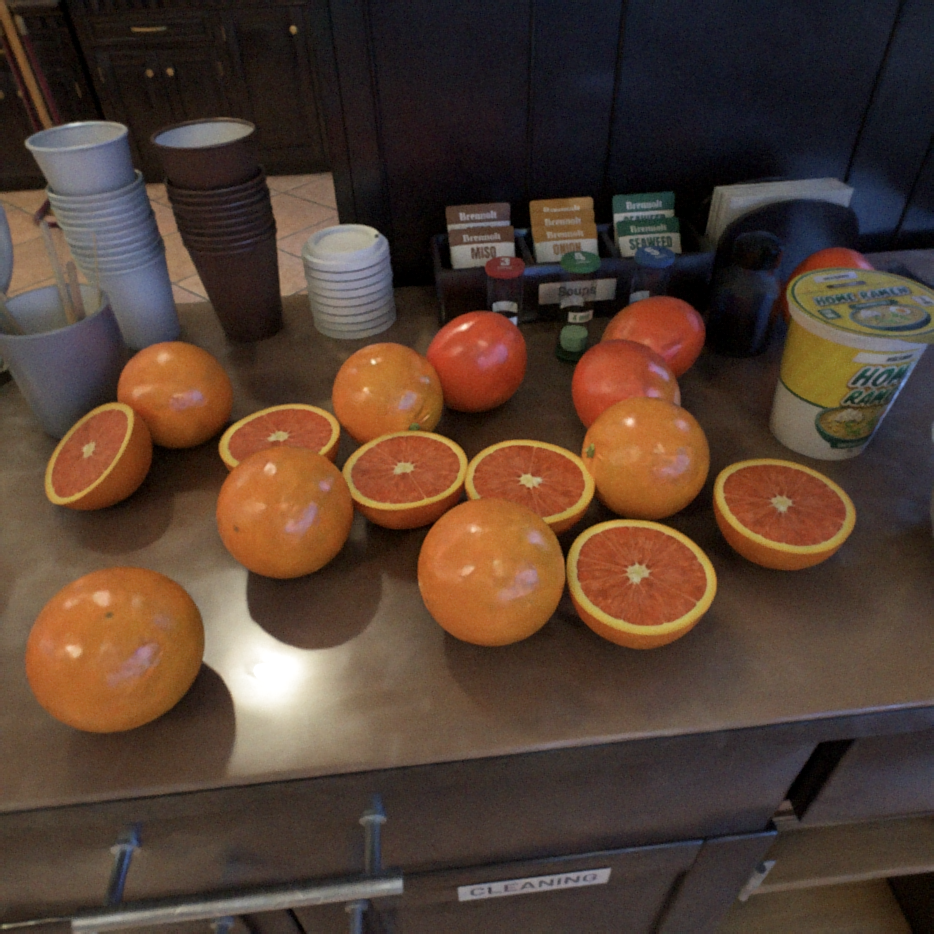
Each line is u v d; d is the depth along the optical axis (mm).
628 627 338
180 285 2654
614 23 595
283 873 442
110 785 324
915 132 682
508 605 330
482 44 595
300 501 372
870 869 700
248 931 500
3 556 436
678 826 459
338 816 397
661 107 643
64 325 538
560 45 601
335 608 398
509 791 399
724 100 644
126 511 465
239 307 601
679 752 349
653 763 394
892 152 693
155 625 314
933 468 475
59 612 308
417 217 686
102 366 500
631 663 366
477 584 328
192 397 474
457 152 650
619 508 419
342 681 362
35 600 409
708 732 340
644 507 409
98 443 453
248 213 553
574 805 421
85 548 440
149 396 466
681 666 363
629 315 521
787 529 385
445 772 337
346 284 595
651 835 465
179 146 563
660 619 341
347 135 631
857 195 719
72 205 529
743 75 632
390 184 663
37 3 2984
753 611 389
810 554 371
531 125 639
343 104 614
